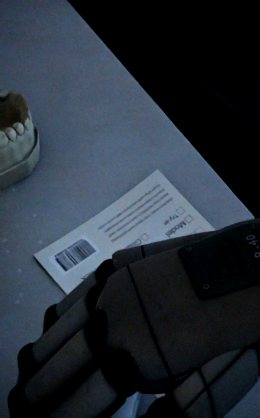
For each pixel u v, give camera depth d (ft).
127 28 6.114
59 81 2.487
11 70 2.507
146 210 2.209
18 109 2.280
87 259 2.117
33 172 2.279
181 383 1.386
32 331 1.993
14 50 2.559
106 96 2.456
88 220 2.188
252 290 1.413
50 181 2.262
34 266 2.101
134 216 2.198
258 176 6.231
